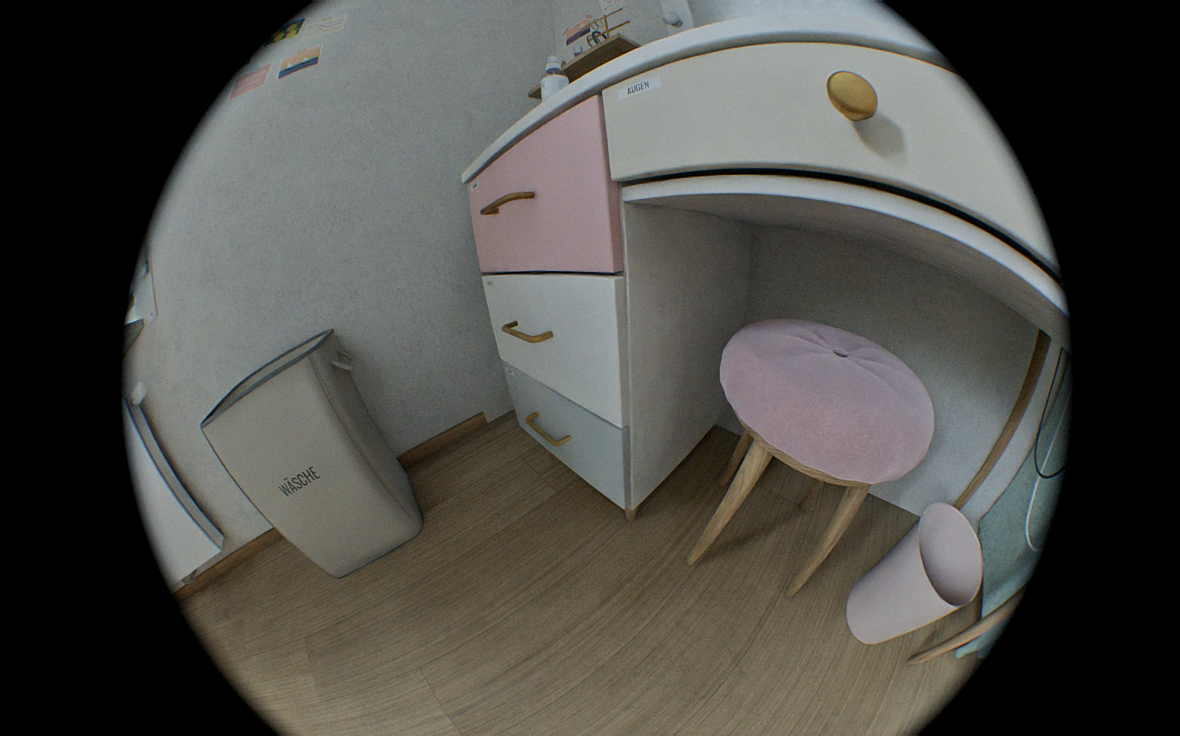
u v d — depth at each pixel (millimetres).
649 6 228
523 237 339
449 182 571
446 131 481
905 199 62
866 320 387
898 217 73
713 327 464
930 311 249
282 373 248
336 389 365
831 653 192
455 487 687
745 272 520
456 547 519
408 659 253
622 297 276
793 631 271
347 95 205
